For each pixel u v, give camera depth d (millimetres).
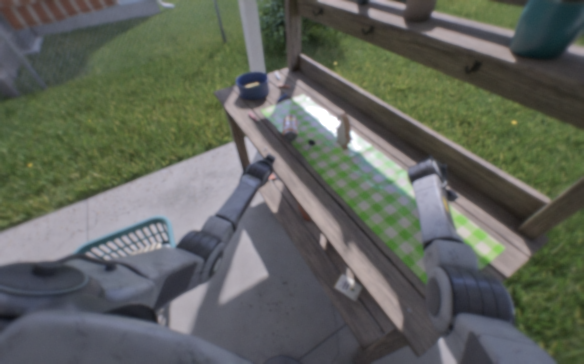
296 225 1434
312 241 1360
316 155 953
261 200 1887
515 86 605
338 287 1185
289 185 860
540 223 640
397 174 863
